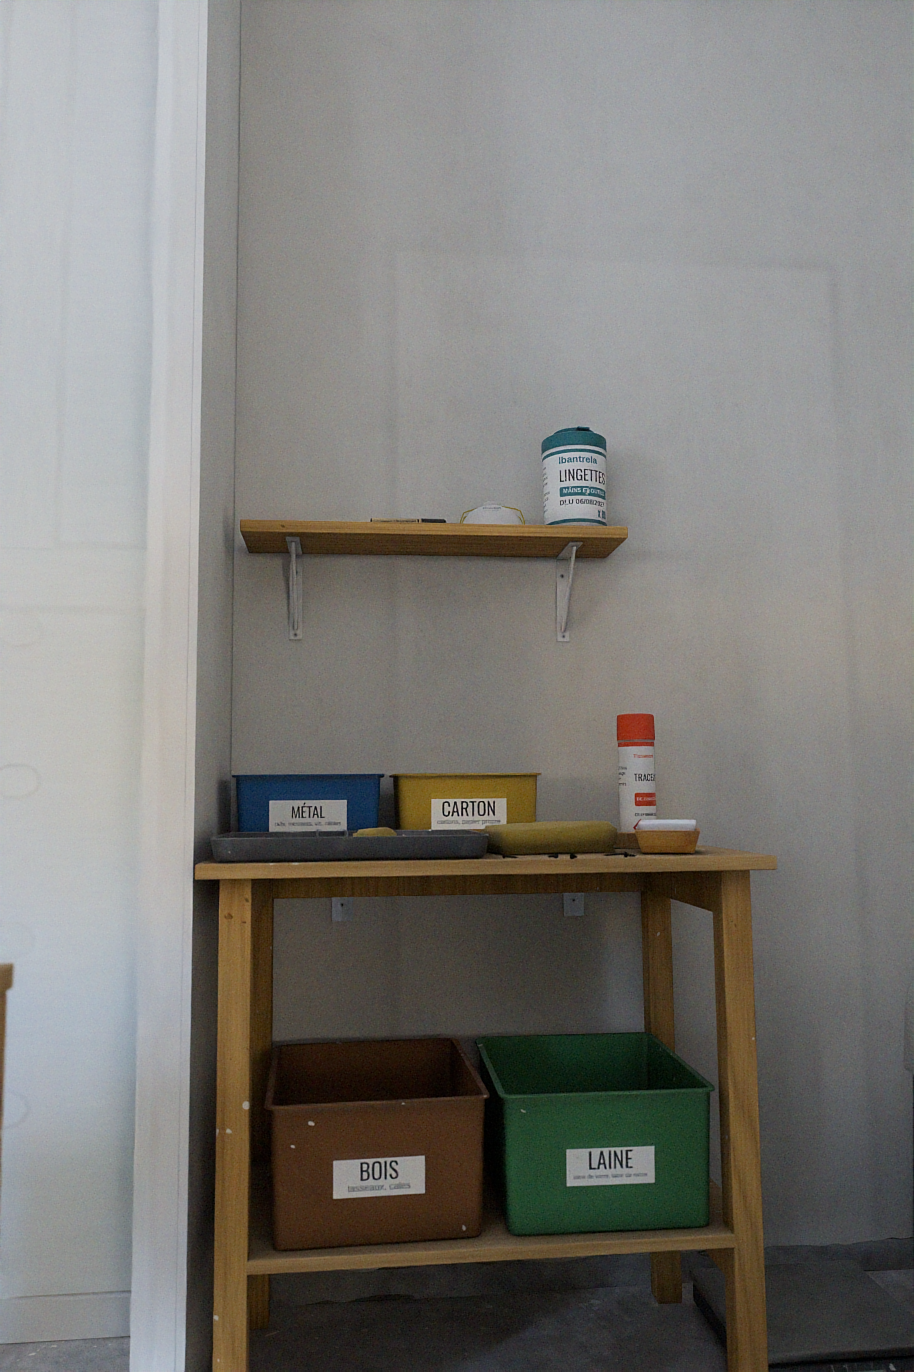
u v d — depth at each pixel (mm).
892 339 2175
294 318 2044
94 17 1998
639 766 1838
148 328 1947
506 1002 1951
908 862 2062
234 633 1968
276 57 2095
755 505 2105
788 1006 2007
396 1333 1761
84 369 1927
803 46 2223
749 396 2128
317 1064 1811
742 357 2135
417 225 2090
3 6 1981
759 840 2035
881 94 2231
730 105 2190
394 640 1999
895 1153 2000
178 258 1557
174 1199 1422
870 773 2072
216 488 1720
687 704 2047
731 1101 1508
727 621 2074
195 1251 1499
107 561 1895
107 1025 1814
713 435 2111
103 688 1872
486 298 2090
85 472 1908
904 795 2075
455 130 2120
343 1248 1455
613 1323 1788
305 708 1968
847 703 2082
